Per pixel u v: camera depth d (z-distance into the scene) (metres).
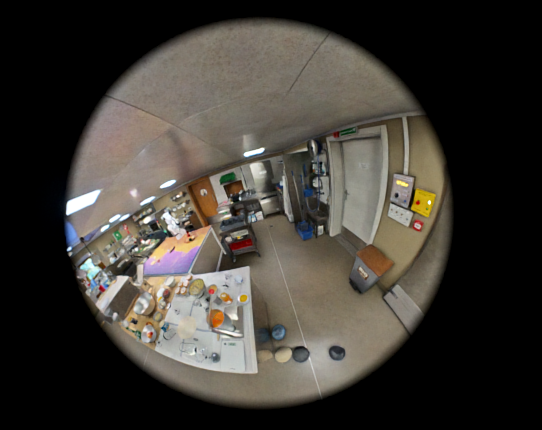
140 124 0.195
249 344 0.419
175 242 2.036
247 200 3.500
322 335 0.715
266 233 3.076
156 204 3.769
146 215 3.878
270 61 0.149
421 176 0.285
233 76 0.195
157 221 3.351
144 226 4.085
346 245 1.803
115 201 0.679
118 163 0.278
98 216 0.550
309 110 0.564
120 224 2.812
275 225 3.318
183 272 1.158
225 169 3.673
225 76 0.186
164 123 0.286
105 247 1.742
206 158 1.390
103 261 1.557
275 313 1.183
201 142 0.732
